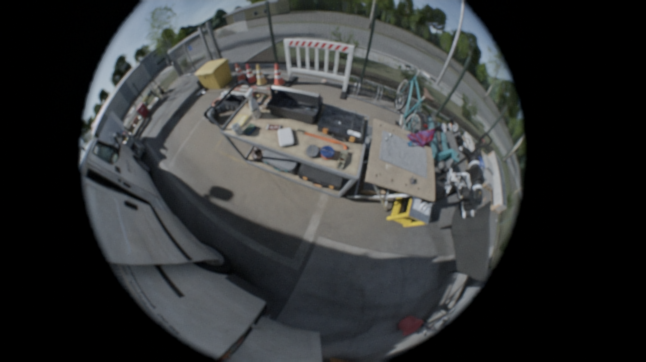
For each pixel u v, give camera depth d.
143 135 2.559
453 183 0.390
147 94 2.834
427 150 0.914
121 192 0.531
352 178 0.857
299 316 0.814
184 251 0.615
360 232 1.337
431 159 0.868
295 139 1.017
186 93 3.221
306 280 1.096
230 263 1.072
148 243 0.344
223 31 2.254
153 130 2.554
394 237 1.243
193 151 2.006
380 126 1.051
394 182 0.812
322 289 1.023
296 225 1.430
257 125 1.108
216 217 1.468
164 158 1.983
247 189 1.657
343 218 1.437
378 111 2.235
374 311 0.728
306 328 0.688
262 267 1.179
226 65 2.673
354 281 1.038
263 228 1.418
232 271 1.122
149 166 1.908
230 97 2.378
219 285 0.587
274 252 1.276
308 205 1.538
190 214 1.464
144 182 1.113
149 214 0.619
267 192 1.633
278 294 0.997
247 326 0.281
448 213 1.210
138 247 0.228
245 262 1.200
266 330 0.369
